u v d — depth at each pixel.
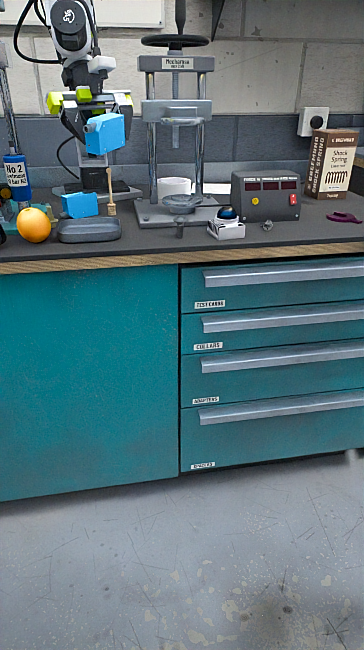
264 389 1.073
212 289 0.896
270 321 0.924
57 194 1.187
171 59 0.887
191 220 0.930
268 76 1.258
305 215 1.016
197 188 1.053
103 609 0.970
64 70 0.722
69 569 1.050
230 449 1.169
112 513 1.187
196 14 1.149
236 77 1.244
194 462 1.171
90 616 0.957
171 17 1.143
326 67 1.272
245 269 0.876
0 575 1.037
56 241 0.844
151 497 1.234
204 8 1.145
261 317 0.923
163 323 0.919
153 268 0.848
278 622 0.947
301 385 1.088
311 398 1.109
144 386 1.001
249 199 0.941
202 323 0.937
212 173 1.355
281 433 1.171
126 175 1.312
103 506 1.207
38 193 1.221
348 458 1.364
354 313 0.953
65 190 1.136
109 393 0.994
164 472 1.171
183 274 0.866
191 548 1.098
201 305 0.911
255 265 0.884
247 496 1.237
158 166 1.315
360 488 1.262
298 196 0.958
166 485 1.271
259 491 1.252
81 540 1.117
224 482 1.281
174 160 1.336
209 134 1.313
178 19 0.817
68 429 1.030
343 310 0.953
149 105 0.927
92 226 0.922
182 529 1.145
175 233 0.891
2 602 0.982
